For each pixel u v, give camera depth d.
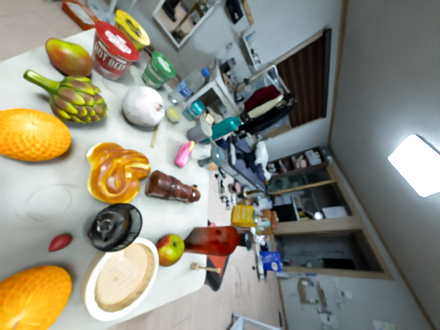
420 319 1.626
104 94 0.318
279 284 2.787
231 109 1.624
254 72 1.880
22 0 0.682
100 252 0.214
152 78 0.428
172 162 0.452
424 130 0.984
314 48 1.545
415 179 1.138
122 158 0.271
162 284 0.291
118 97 0.350
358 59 1.377
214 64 1.493
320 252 3.667
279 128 3.065
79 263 0.196
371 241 2.251
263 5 1.275
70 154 0.230
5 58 0.573
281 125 3.086
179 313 0.893
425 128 0.972
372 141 1.660
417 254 1.477
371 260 2.733
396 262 1.958
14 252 0.151
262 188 3.251
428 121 0.934
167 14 1.262
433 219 1.147
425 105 0.916
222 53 1.673
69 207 0.208
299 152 3.660
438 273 1.258
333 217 3.034
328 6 1.257
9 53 0.589
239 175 2.466
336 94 2.094
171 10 1.237
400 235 1.689
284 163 3.937
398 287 1.857
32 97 0.207
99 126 0.288
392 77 1.086
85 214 0.222
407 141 1.096
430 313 1.535
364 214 2.480
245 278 1.777
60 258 0.181
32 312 0.115
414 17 0.783
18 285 0.121
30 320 0.113
